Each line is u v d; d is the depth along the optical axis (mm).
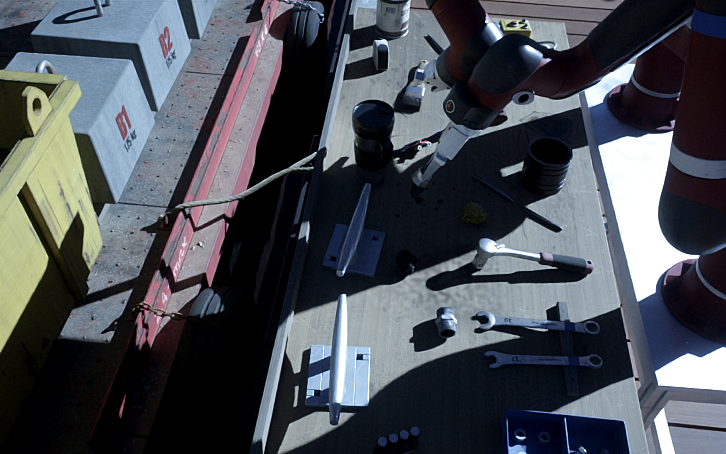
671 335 1276
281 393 1157
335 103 1657
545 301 1308
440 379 1184
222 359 2170
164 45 2841
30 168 1718
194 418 2161
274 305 2278
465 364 1207
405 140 1627
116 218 2515
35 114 1745
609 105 1758
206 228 2627
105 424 1958
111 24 2698
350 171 1546
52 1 3569
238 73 3107
